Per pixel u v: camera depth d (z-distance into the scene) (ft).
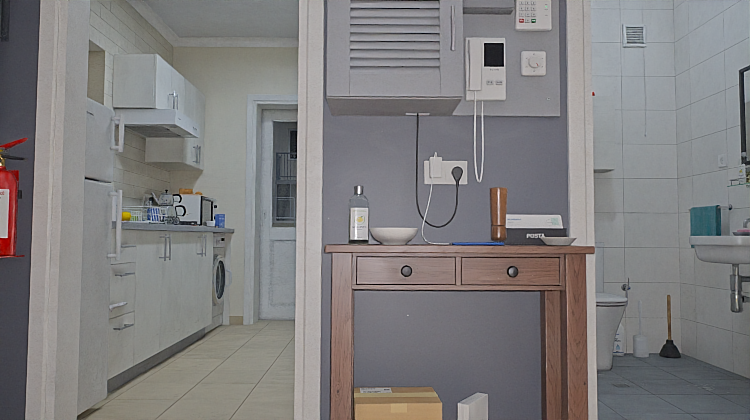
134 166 15.438
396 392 6.082
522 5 6.677
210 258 15.740
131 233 10.529
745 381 11.073
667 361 12.845
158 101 14.260
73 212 6.938
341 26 5.859
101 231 9.013
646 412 9.067
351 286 5.609
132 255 10.578
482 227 6.667
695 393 10.194
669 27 14.172
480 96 6.611
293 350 13.882
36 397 6.491
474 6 6.550
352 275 5.678
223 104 18.330
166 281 12.350
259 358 12.952
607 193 13.945
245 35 18.045
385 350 6.587
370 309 6.611
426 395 5.969
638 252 13.871
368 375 6.571
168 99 14.962
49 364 6.563
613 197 13.940
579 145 6.671
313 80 6.699
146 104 14.081
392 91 5.826
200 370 11.760
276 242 18.981
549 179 6.701
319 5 6.747
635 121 14.042
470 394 6.564
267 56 18.419
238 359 12.833
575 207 6.632
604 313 11.648
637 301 13.807
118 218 9.225
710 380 11.136
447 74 5.837
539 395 6.567
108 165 9.242
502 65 6.628
